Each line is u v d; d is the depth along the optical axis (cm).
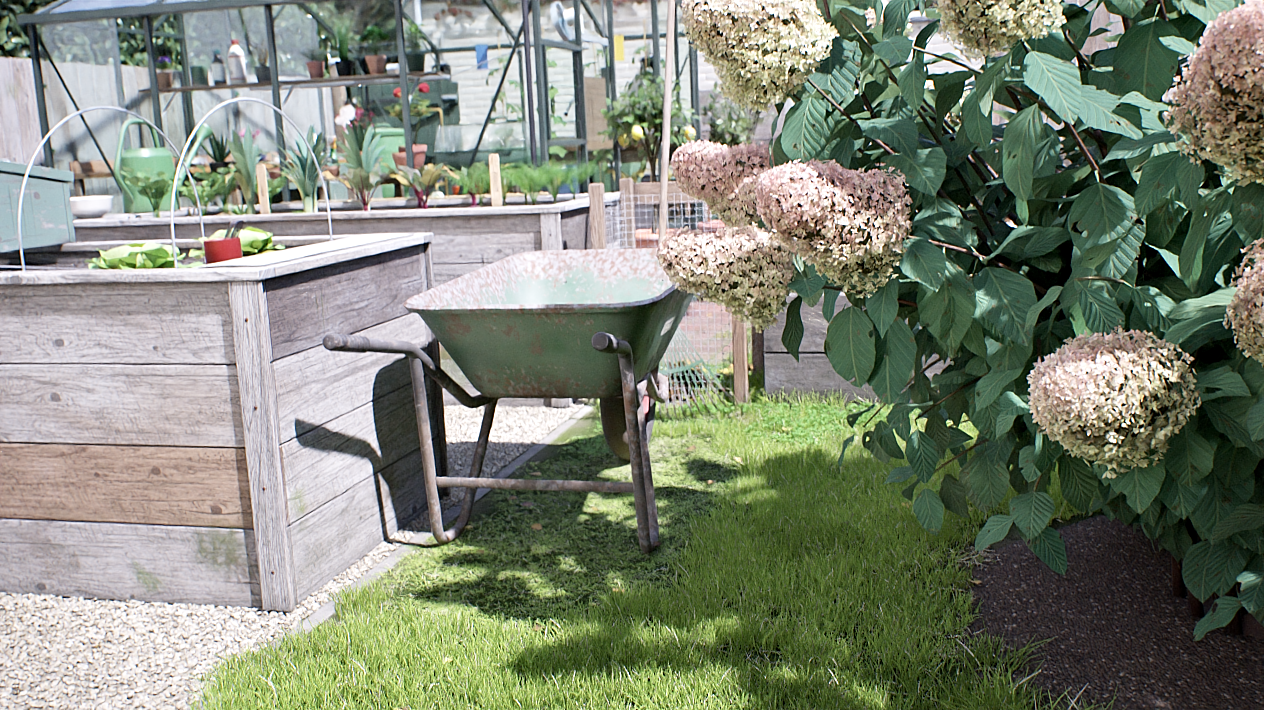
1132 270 173.6
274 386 247.9
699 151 247.1
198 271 242.2
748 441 366.6
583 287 343.8
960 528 282.8
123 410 254.9
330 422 270.3
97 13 663.5
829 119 203.2
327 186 963.9
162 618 254.0
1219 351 191.1
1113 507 223.3
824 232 165.8
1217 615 173.5
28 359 258.8
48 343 256.7
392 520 299.8
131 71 857.4
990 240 199.3
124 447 256.7
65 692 219.3
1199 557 212.1
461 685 213.0
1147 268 188.9
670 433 388.6
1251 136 134.4
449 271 436.1
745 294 202.7
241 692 212.3
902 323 206.0
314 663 220.9
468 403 292.2
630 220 456.5
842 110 198.8
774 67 189.2
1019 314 178.8
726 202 243.5
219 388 248.0
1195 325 159.4
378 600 255.4
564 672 211.9
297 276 256.6
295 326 255.9
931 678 205.6
